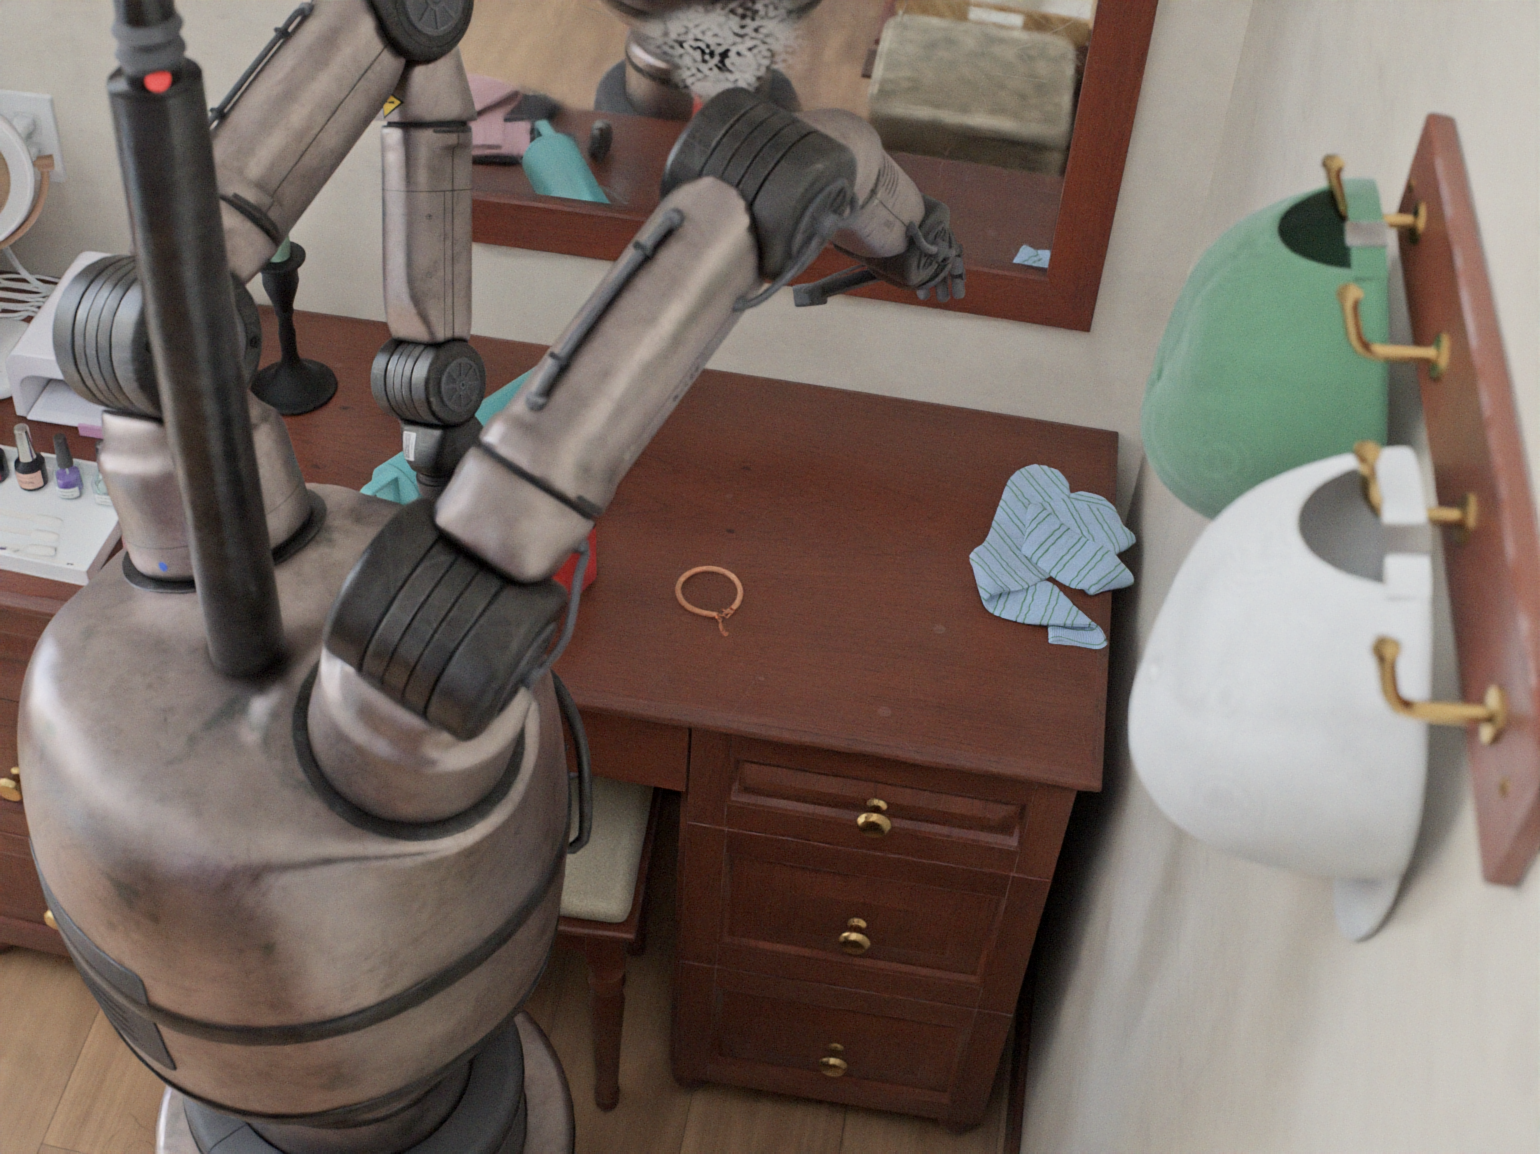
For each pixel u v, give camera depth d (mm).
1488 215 869
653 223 1144
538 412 1114
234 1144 1625
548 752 1366
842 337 2131
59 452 1912
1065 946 2163
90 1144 2254
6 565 1874
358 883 1244
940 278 1545
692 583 1933
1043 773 1794
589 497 1124
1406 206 972
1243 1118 1091
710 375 2166
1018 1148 2261
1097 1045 1760
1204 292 983
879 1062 2204
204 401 1120
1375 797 770
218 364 1108
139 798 1217
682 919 2065
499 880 1343
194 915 1228
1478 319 825
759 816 1922
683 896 2036
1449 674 830
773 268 1161
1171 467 1005
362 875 1241
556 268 2124
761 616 1907
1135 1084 1503
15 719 2011
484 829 1268
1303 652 773
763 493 2033
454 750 1180
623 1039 2424
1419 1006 790
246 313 1313
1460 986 740
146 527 1324
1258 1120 1052
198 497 1173
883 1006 2121
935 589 1950
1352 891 887
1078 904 2106
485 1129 1658
